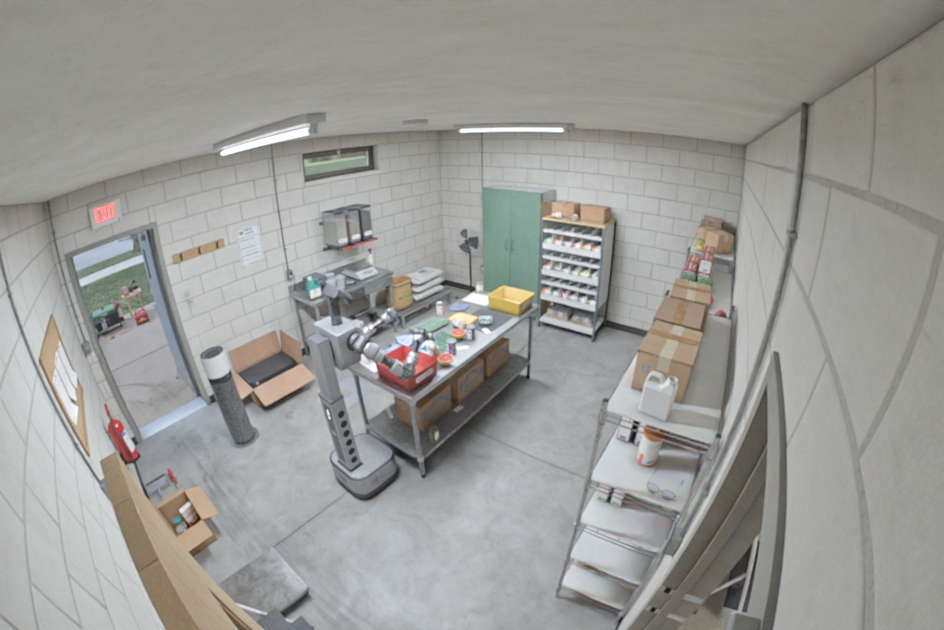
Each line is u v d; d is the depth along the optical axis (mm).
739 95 684
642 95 975
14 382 648
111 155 929
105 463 437
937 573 59
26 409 685
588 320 4979
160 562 315
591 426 3467
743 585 1440
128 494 396
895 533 115
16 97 152
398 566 2200
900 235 202
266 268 4003
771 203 1141
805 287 539
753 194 2006
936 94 111
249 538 2243
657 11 301
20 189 671
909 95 155
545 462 3088
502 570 2185
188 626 251
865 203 289
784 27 241
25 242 1149
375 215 5177
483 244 5493
